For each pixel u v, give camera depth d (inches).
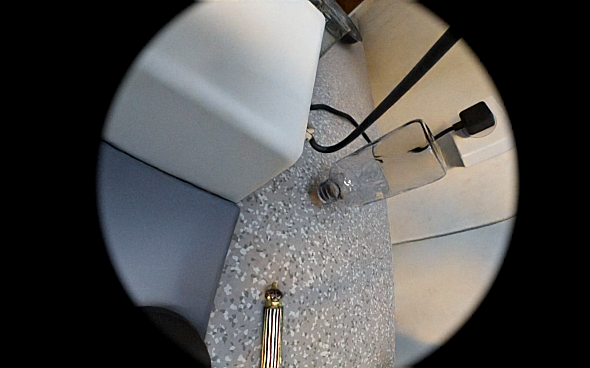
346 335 5.32
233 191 3.58
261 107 2.30
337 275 6.00
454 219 9.04
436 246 9.14
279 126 2.40
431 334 7.19
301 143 2.65
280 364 3.58
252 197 4.95
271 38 3.10
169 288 2.51
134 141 2.58
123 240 2.30
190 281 2.74
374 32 29.92
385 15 30.18
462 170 9.79
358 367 5.11
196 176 3.26
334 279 5.85
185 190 3.19
